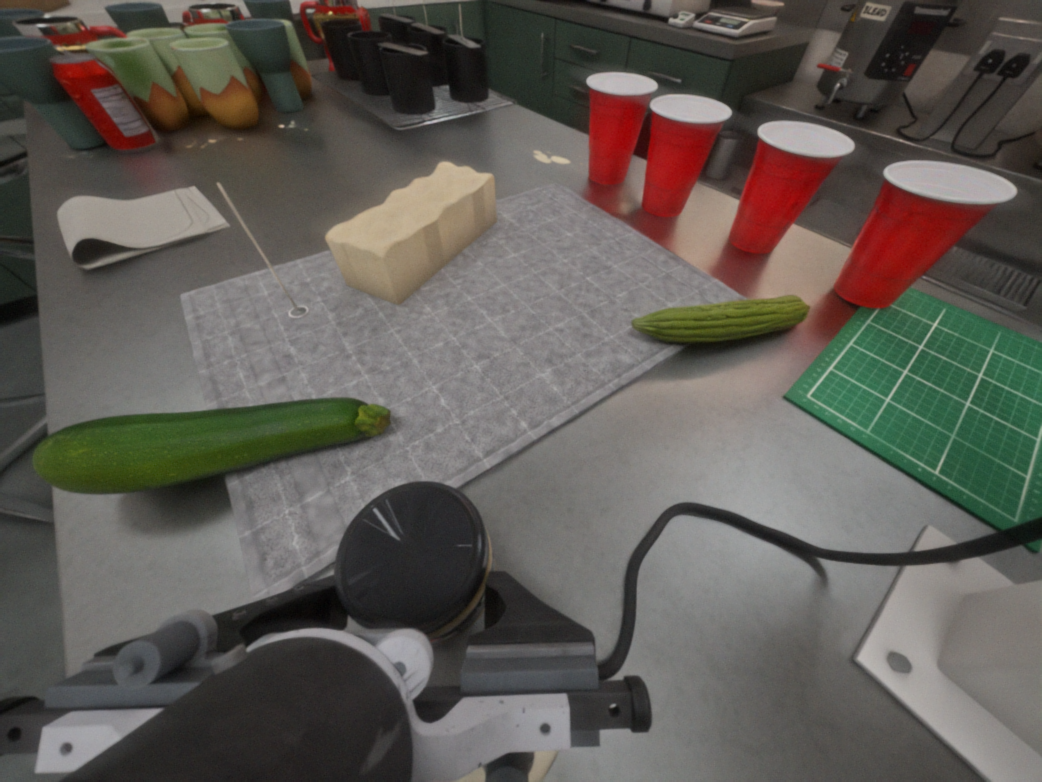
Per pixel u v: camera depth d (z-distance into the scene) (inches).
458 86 27.96
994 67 40.18
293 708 2.66
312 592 6.48
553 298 15.48
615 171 21.75
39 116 26.54
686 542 9.75
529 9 69.44
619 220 19.57
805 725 7.60
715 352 14.05
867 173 51.48
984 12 46.45
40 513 40.88
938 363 13.88
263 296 15.03
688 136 16.79
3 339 61.36
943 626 8.57
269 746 2.34
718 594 9.02
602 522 10.01
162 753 2.13
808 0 56.88
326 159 23.51
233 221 18.72
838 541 9.88
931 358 14.04
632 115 19.37
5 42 20.85
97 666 4.27
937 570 9.32
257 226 18.50
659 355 13.64
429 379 12.64
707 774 7.12
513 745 3.78
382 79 28.36
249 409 9.85
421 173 22.68
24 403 38.54
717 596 9.00
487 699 4.00
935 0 41.44
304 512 9.78
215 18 27.62
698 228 19.62
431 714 4.00
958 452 11.55
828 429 12.06
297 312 14.38
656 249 17.97
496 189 21.67
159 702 3.97
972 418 12.37
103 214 17.31
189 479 9.52
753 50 51.89
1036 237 43.28
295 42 28.14
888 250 13.96
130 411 11.72
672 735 7.45
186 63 22.77
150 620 8.37
